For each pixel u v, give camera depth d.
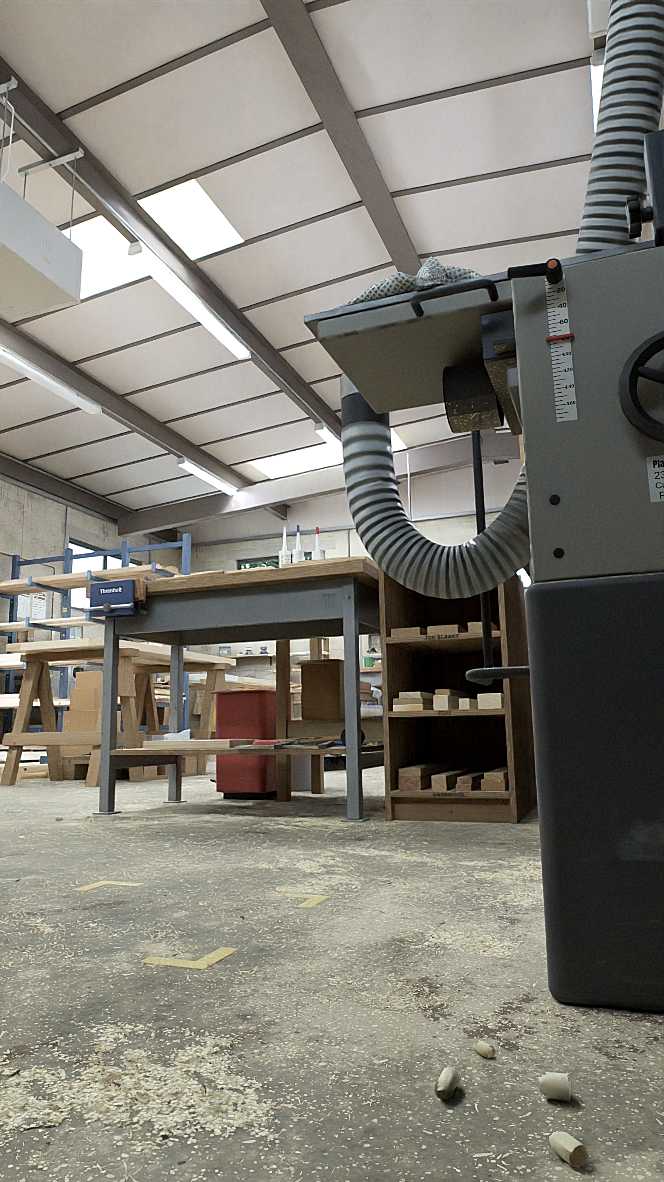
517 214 5.013
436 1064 0.620
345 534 10.496
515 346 0.957
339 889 1.321
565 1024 0.697
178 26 3.626
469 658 2.840
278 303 6.002
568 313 0.863
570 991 0.741
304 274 5.664
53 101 3.975
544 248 5.363
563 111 4.120
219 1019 0.728
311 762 3.371
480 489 1.498
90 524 9.583
